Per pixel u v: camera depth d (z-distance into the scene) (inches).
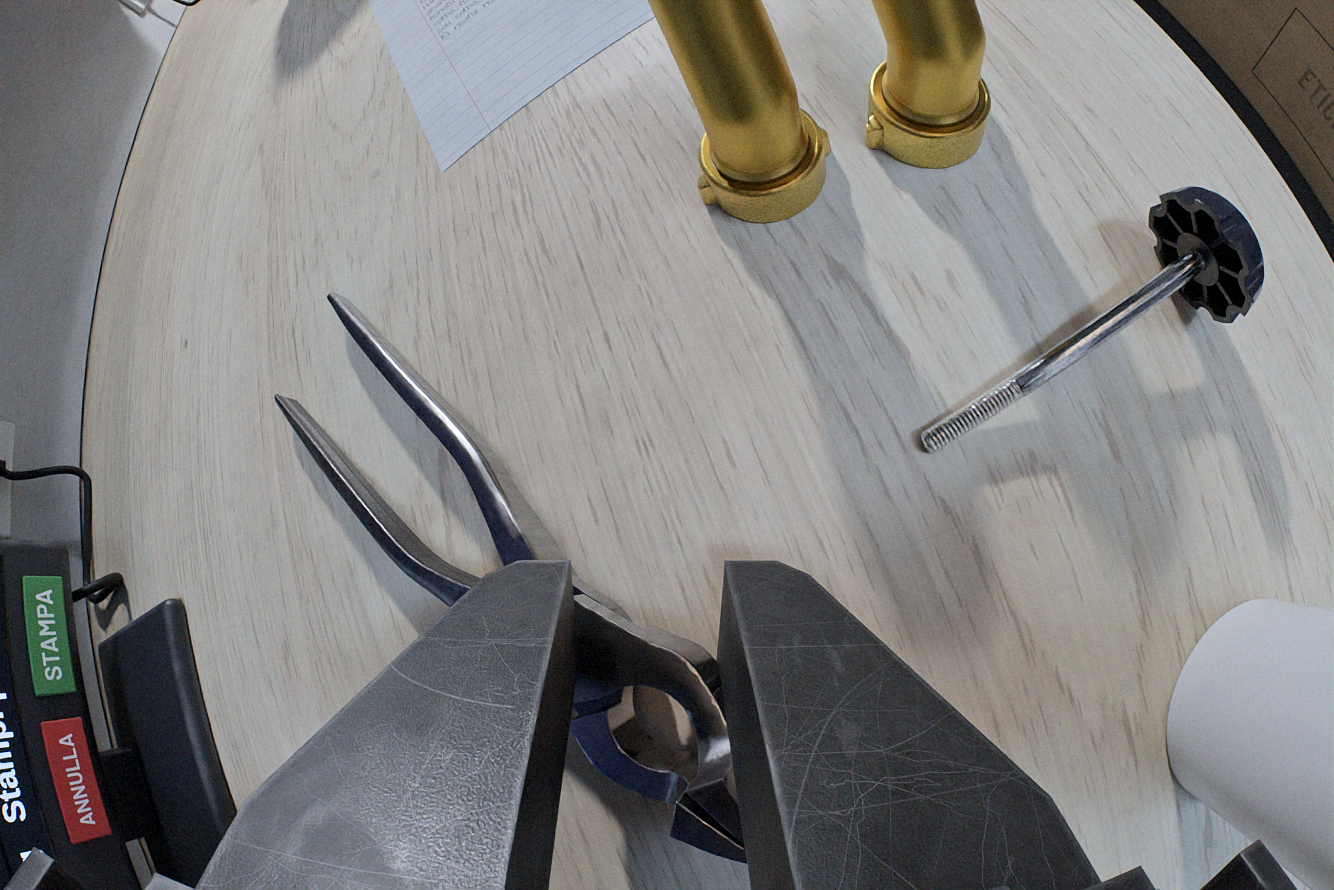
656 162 5.54
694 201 5.32
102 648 8.13
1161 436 3.61
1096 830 3.22
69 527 9.69
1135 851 3.03
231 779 6.62
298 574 6.42
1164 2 26.38
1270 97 21.59
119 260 11.67
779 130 3.98
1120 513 3.67
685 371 5.08
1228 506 3.29
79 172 11.65
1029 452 4.01
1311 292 3.08
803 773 2.19
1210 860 2.69
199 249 9.11
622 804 4.63
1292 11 15.42
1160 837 2.97
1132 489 3.65
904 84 3.89
